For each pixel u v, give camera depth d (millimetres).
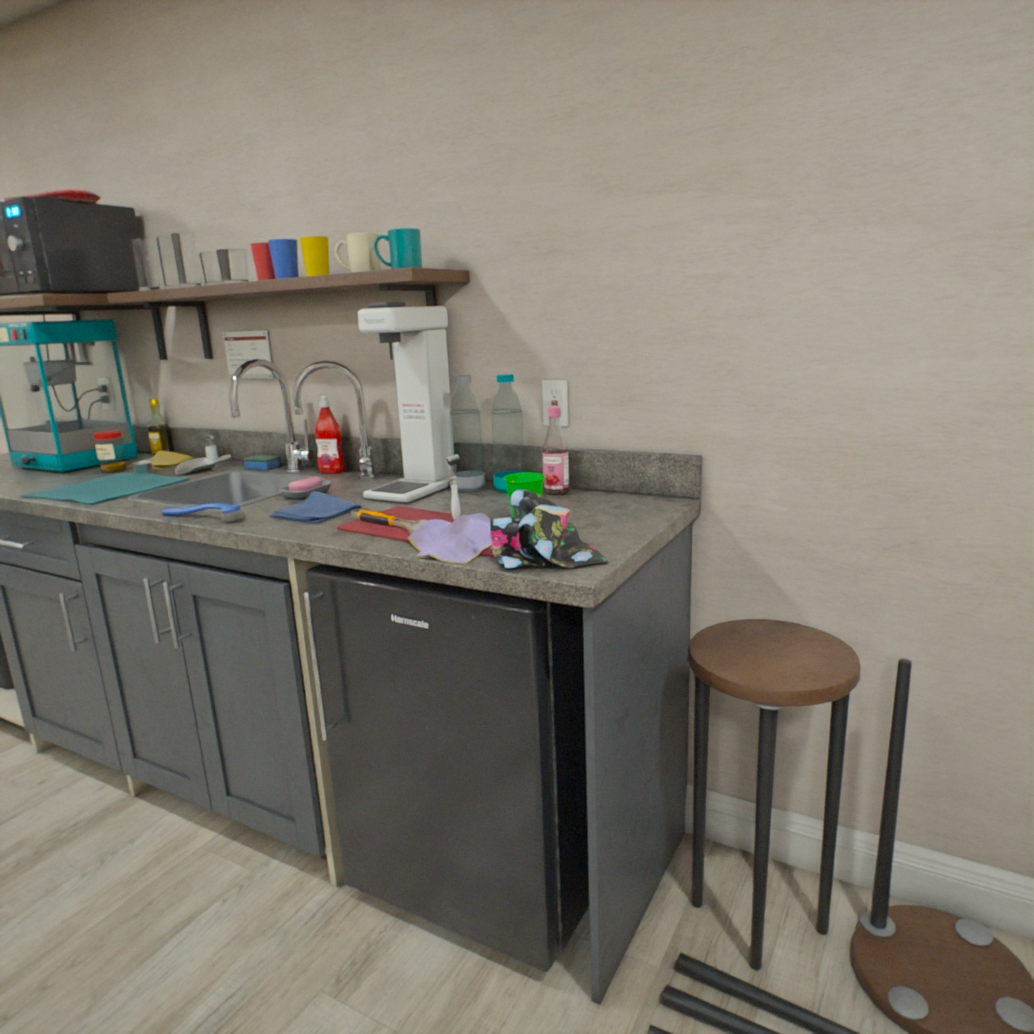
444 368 1884
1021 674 1475
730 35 1444
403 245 1755
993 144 1288
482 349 1895
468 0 1683
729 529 1695
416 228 1763
